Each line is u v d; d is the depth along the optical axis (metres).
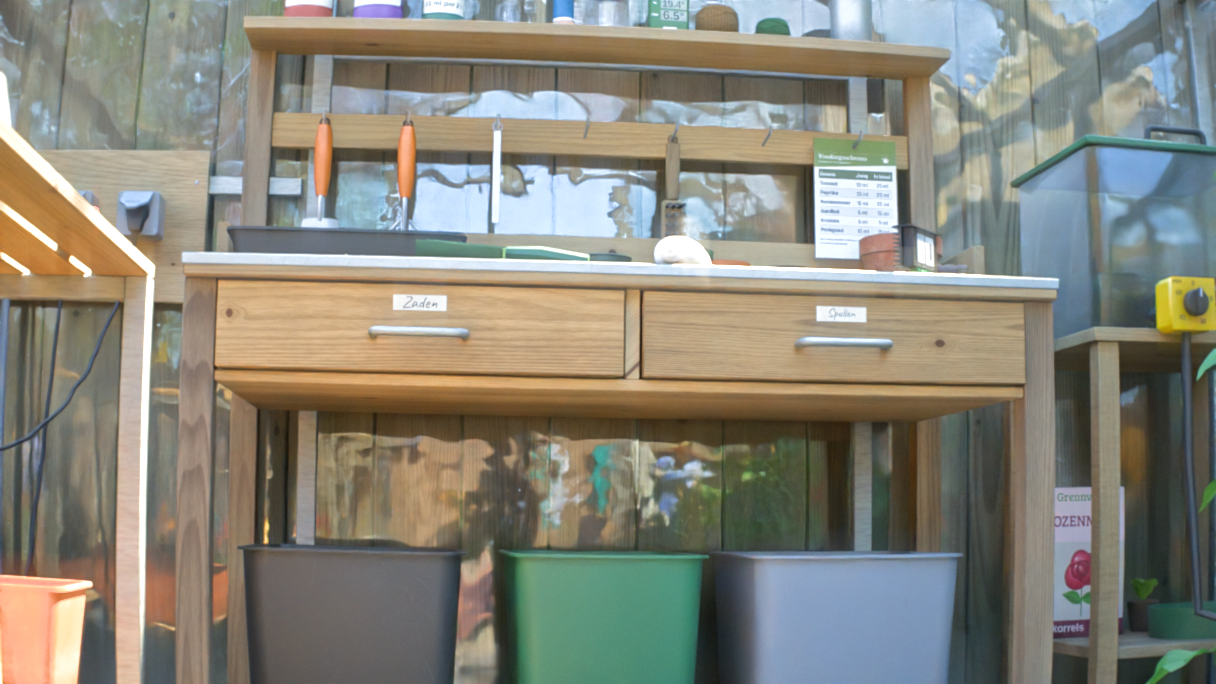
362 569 2.018
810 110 2.753
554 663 2.037
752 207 2.719
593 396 2.133
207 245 2.607
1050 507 2.074
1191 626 2.254
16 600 1.390
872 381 2.067
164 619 2.521
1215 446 2.715
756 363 2.044
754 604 2.099
